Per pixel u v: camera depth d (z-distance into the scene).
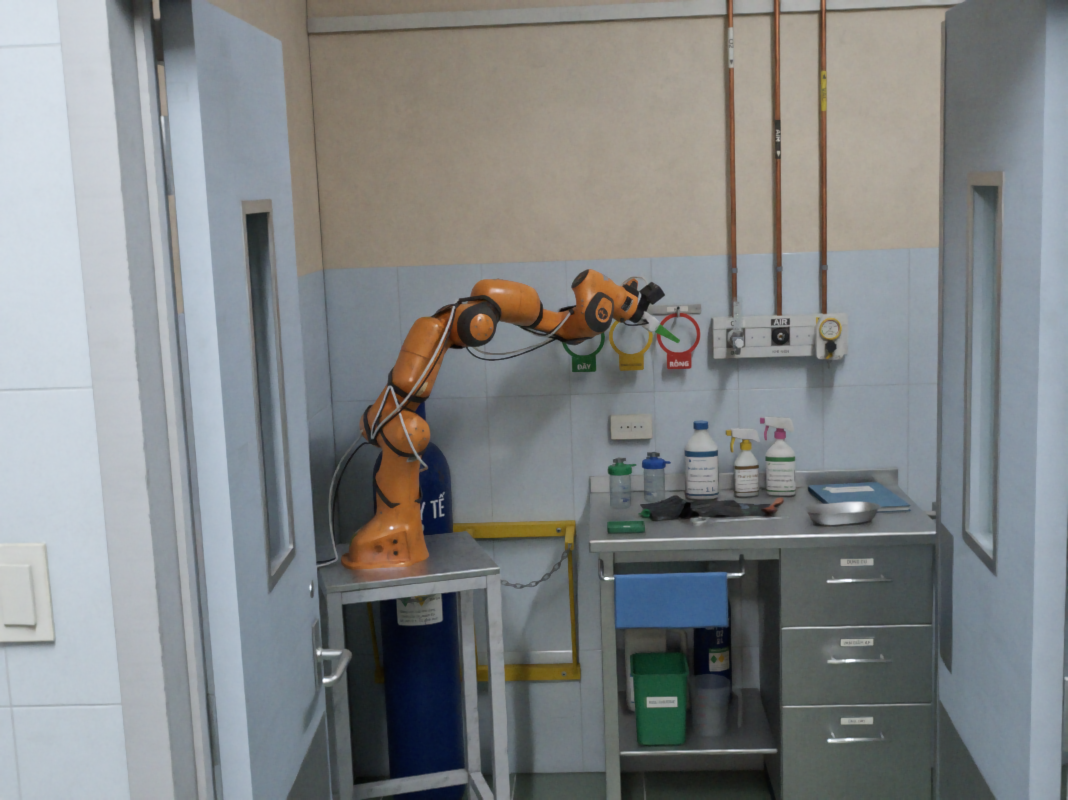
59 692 1.673
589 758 4.195
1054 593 1.757
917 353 3.944
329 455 3.992
